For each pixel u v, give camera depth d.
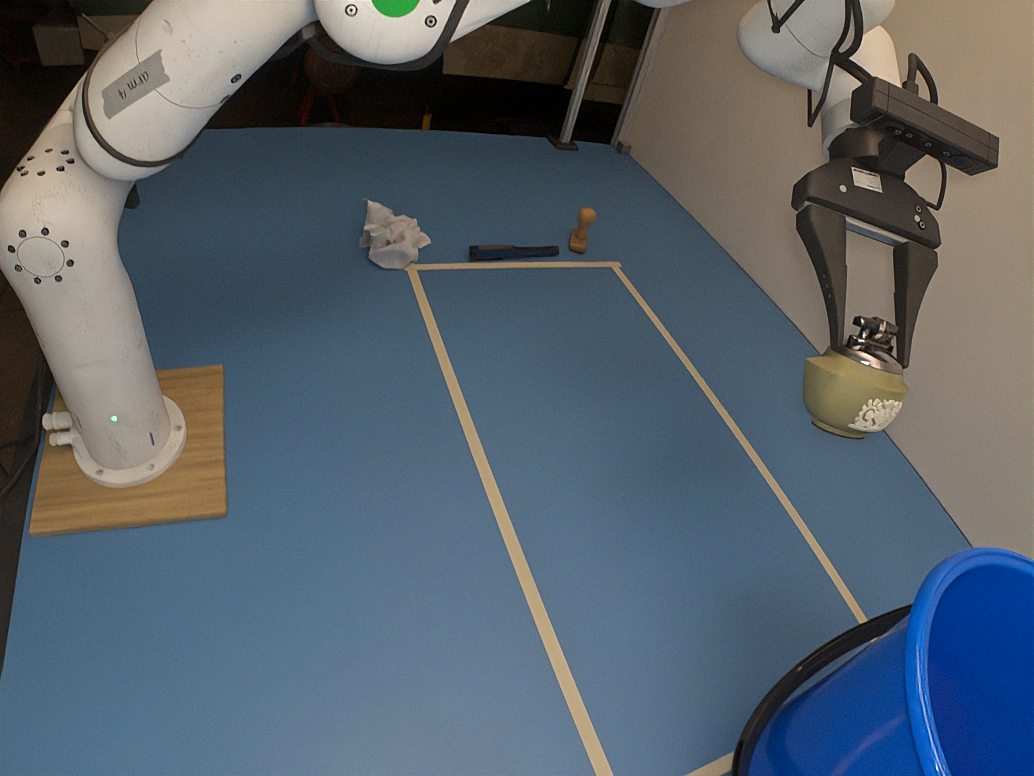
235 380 0.648
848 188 0.403
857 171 0.407
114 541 0.475
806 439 0.805
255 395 0.640
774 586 0.613
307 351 0.708
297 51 3.689
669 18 1.218
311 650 0.462
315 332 0.735
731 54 1.067
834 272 0.394
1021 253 0.626
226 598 0.472
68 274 0.348
